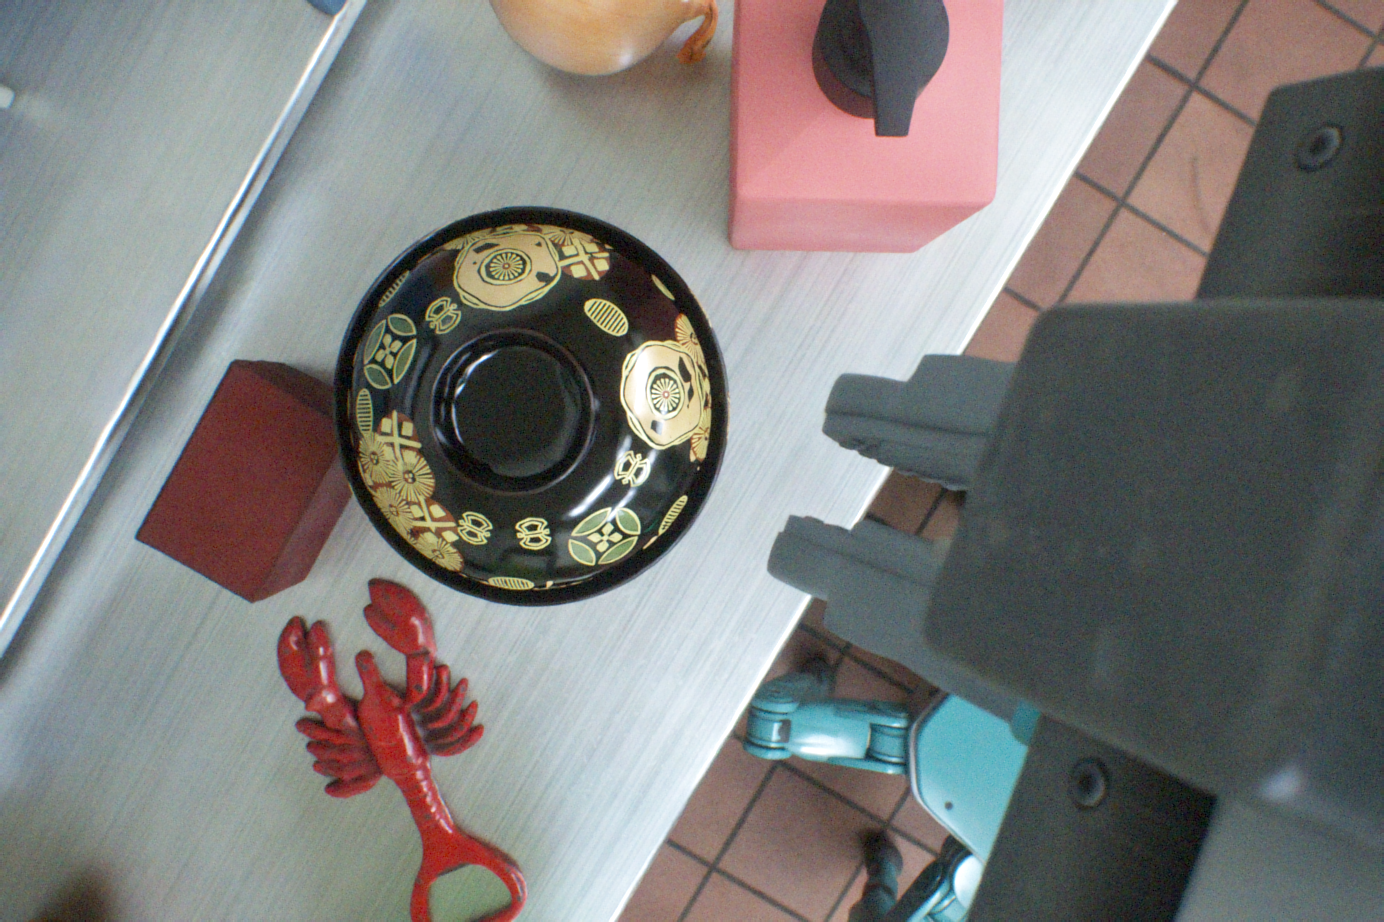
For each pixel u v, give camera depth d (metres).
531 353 0.347
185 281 0.423
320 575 0.458
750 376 0.453
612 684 0.463
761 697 1.145
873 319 0.451
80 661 0.461
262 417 0.401
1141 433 0.079
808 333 0.451
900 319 0.451
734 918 1.405
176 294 0.423
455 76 0.442
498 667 0.462
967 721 1.113
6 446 0.427
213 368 0.451
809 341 0.452
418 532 0.364
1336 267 0.095
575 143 0.445
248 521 0.405
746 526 0.458
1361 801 0.066
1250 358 0.073
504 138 0.444
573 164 0.445
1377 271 0.092
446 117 0.444
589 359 0.348
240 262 0.448
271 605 0.459
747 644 0.462
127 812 0.466
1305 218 0.100
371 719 0.451
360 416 0.361
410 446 0.351
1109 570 0.077
